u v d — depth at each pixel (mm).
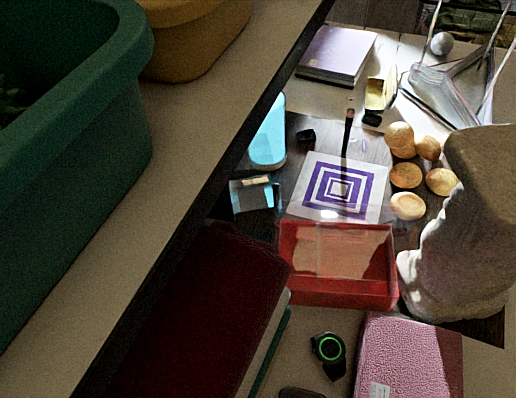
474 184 417
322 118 1023
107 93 170
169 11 247
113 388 376
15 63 274
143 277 210
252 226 816
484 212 403
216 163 262
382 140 960
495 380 611
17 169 138
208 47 309
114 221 235
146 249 221
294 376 628
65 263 207
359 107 1045
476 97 1036
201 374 391
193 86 317
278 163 901
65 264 208
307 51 1150
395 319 608
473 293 582
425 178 861
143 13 197
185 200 242
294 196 860
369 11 3087
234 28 346
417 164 905
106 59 169
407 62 1168
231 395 391
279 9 395
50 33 240
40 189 169
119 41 178
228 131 281
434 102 1030
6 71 281
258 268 460
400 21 2967
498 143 451
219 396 383
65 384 177
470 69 1116
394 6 3122
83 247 220
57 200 183
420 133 972
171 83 318
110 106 196
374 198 847
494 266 520
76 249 213
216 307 428
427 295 647
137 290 205
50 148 149
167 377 382
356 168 904
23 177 141
